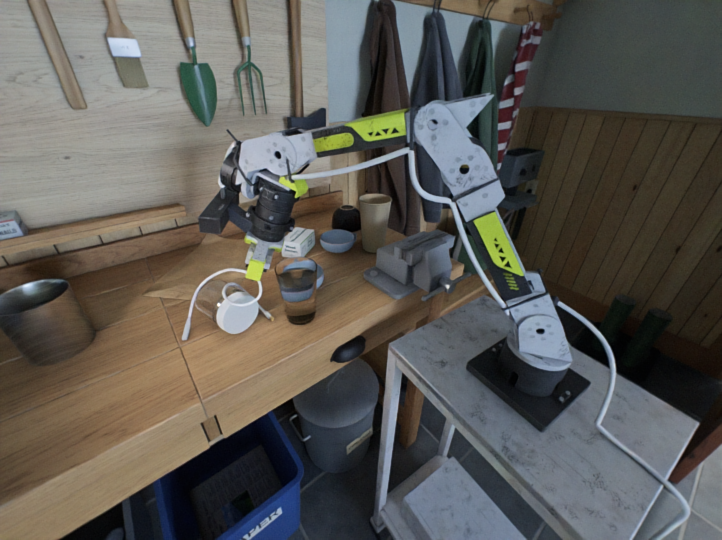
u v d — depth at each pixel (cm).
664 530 40.6
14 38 56.3
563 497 38.2
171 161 79.2
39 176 65.6
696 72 135.9
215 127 82.2
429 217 133.0
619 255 177.7
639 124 154.5
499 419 46.9
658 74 145.0
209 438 58.5
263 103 87.2
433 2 111.3
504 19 137.6
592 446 43.5
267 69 84.3
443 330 63.4
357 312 66.1
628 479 40.0
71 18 59.5
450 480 90.4
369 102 108.3
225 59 77.4
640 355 157.3
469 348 59.2
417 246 65.7
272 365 53.9
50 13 55.3
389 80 97.0
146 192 78.6
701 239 149.9
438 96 112.3
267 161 43.3
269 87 86.4
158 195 80.5
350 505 111.8
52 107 62.7
